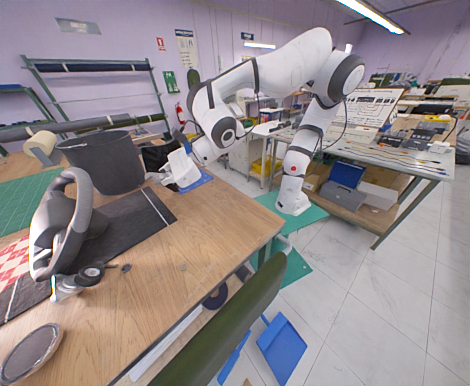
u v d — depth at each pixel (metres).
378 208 1.443
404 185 1.708
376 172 1.684
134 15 2.526
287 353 0.857
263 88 0.422
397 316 0.961
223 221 0.589
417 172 0.895
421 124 1.554
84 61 2.329
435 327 0.911
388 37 7.116
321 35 0.357
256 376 0.798
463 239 1.362
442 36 6.061
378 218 1.345
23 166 1.164
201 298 0.382
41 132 1.264
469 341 0.857
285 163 0.648
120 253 0.496
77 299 0.396
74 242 0.383
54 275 0.383
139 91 2.991
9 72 2.028
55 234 0.424
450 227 1.472
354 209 1.396
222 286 0.959
